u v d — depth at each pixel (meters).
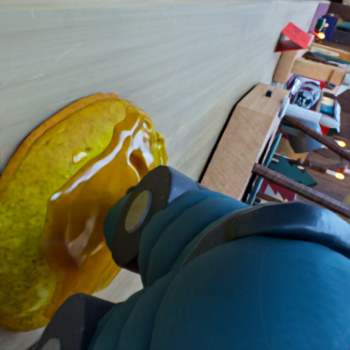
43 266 0.077
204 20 0.146
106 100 0.088
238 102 0.310
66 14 0.070
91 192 0.079
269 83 0.493
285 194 1.019
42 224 0.072
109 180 0.083
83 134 0.077
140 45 0.104
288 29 0.399
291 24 0.418
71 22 0.072
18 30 0.061
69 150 0.074
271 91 0.318
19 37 0.062
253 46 0.270
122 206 0.066
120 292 0.194
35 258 0.074
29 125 0.073
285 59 0.479
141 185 0.060
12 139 0.070
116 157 0.084
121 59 0.097
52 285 0.083
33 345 0.117
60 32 0.071
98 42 0.084
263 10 0.251
